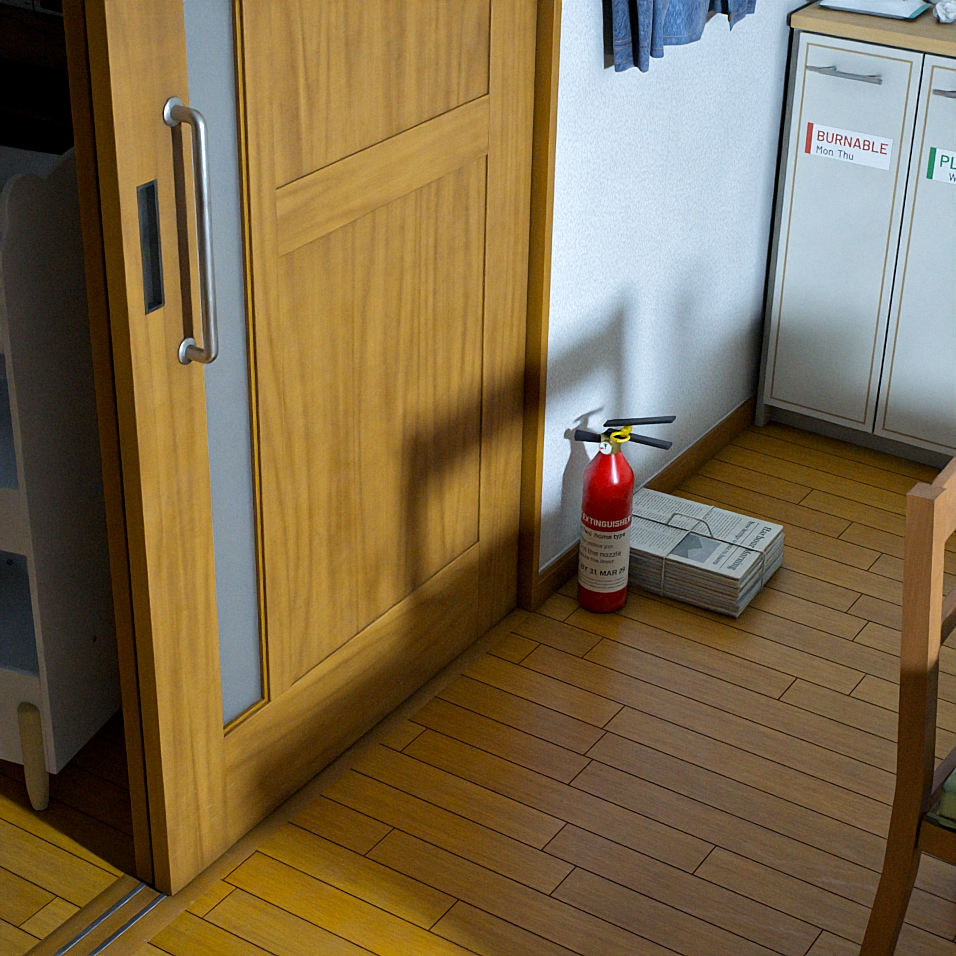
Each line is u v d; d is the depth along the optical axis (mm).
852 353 3710
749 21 3388
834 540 3517
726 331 3697
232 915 2595
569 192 2992
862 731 2994
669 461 3635
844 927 2597
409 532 2902
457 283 2817
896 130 3477
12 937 2549
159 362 2268
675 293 3443
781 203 3688
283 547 2609
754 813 2810
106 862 2686
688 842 2748
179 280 2257
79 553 2689
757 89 3501
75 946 2532
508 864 2698
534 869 2690
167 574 2399
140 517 2328
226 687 2608
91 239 2185
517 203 2894
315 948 2541
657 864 2705
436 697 3055
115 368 2245
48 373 2521
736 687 3094
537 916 2604
